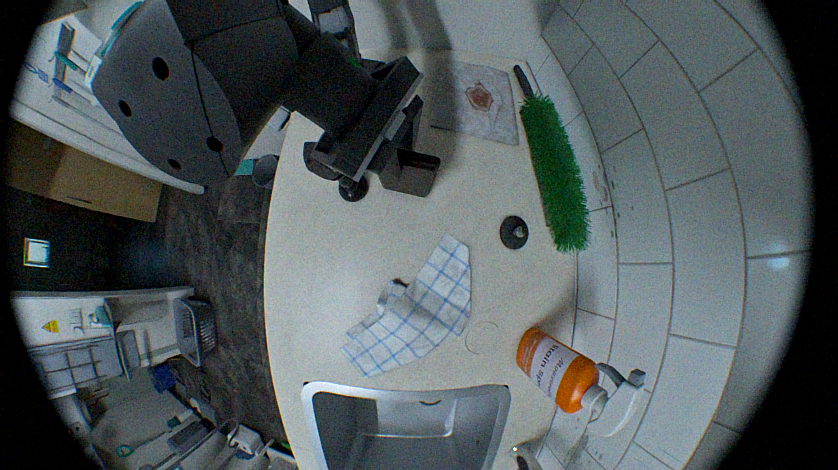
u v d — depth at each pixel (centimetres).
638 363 9.8
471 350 26.2
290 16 6.5
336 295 28.7
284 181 33.4
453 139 35.2
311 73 8.5
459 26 35.8
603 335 18.4
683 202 9.0
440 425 39.9
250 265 113.7
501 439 19.8
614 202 21.2
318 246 30.6
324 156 12.6
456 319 25.5
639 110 14.3
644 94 12.7
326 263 29.9
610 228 21.8
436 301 27.7
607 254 21.9
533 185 33.0
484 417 25.6
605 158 22.8
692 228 7.5
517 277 29.1
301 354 25.7
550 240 30.4
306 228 31.3
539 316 27.1
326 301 28.4
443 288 28.7
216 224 120.8
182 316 84.9
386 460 28.0
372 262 30.0
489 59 41.5
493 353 25.8
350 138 11.2
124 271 97.9
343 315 27.9
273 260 29.8
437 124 35.0
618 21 11.8
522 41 36.4
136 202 91.9
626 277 17.2
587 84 23.7
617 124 19.1
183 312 87.3
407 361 23.6
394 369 25.5
